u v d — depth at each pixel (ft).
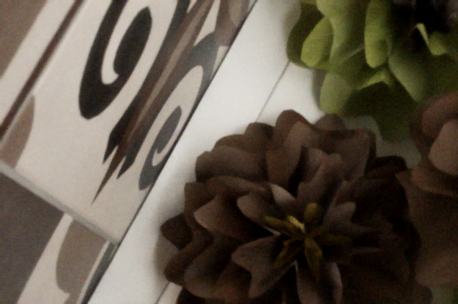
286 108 1.318
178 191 1.299
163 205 1.296
